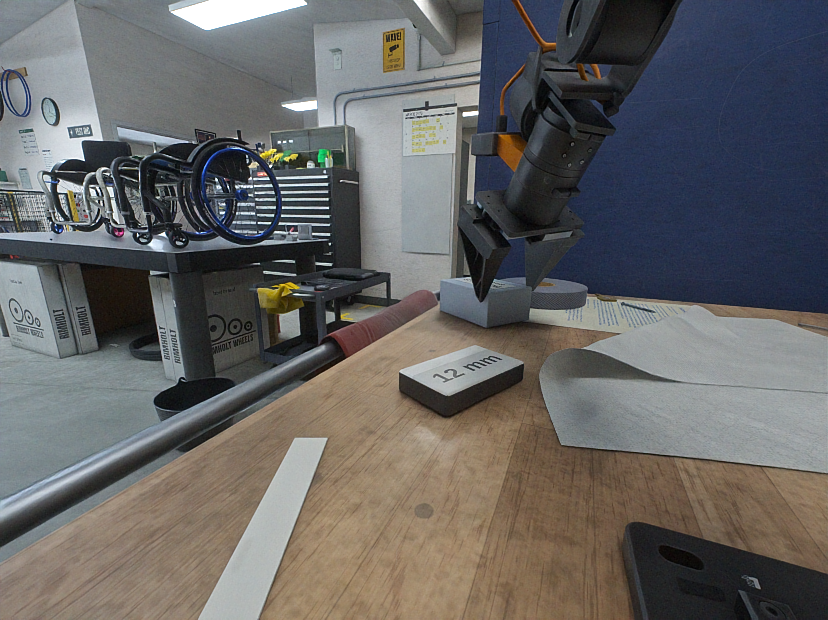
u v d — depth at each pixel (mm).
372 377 309
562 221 393
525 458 208
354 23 3678
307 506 173
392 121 3742
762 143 558
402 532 159
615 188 646
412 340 402
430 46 3432
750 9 533
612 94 303
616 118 623
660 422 245
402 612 128
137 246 2074
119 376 2379
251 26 4158
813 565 149
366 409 258
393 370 324
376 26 3595
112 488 1424
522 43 654
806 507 178
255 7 3125
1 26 4434
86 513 168
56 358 2659
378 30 3596
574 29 296
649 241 643
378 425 239
